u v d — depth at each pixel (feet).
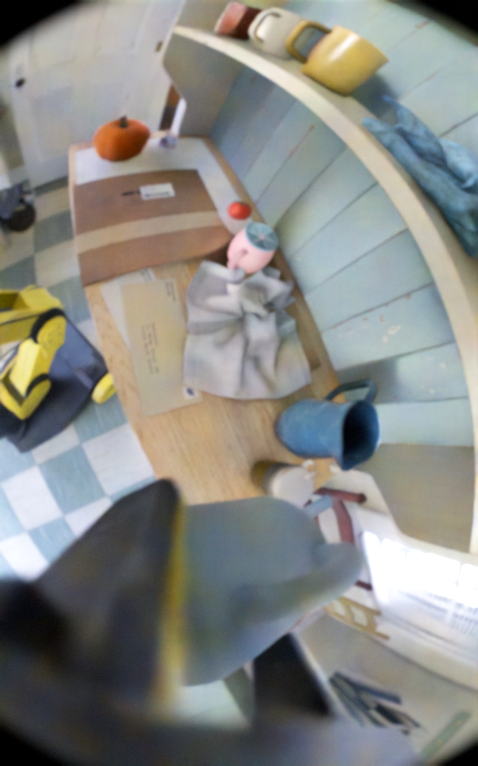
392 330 1.250
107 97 1.759
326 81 0.360
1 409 1.985
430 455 1.165
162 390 1.276
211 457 1.360
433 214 0.387
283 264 1.738
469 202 0.318
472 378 0.419
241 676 2.665
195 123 1.399
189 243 1.406
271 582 0.191
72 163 1.055
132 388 1.221
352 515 2.183
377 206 0.949
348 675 2.089
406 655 2.032
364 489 2.072
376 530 1.998
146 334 1.267
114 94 1.767
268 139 1.197
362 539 2.140
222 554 0.187
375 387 1.159
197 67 0.701
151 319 1.285
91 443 3.426
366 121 0.345
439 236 0.358
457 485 0.821
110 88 1.559
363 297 1.330
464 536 0.559
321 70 0.313
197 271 1.410
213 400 1.403
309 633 3.862
